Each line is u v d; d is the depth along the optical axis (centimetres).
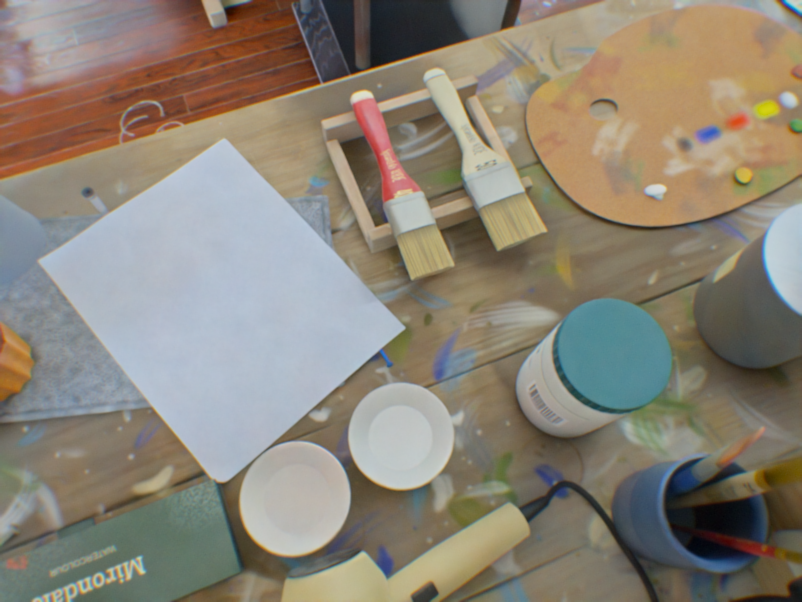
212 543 48.9
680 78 68.8
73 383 54.8
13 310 56.9
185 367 55.6
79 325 56.6
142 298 57.7
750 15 72.4
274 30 183.2
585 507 53.2
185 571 48.2
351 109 66.4
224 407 54.6
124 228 60.1
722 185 64.2
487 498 53.2
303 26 178.1
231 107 173.3
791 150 66.1
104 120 170.4
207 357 56.0
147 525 49.2
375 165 64.1
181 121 171.2
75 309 57.2
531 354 53.9
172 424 54.0
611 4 72.8
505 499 53.1
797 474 38.0
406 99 63.3
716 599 51.0
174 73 176.6
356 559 45.1
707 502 46.9
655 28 71.2
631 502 48.4
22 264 57.1
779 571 48.3
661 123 66.6
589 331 44.7
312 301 58.2
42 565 47.9
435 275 60.2
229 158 63.7
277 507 51.8
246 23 183.7
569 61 69.7
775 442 55.7
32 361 54.3
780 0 74.0
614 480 54.1
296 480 52.6
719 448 55.3
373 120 60.9
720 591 51.3
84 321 56.8
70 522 51.4
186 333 56.7
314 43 176.2
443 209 59.3
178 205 61.2
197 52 179.4
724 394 57.1
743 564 42.5
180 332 56.7
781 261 47.8
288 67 178.8
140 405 54.4
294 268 59.3
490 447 54.6
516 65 69.2
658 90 68.1
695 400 56.8
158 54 178.7
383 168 59.1
